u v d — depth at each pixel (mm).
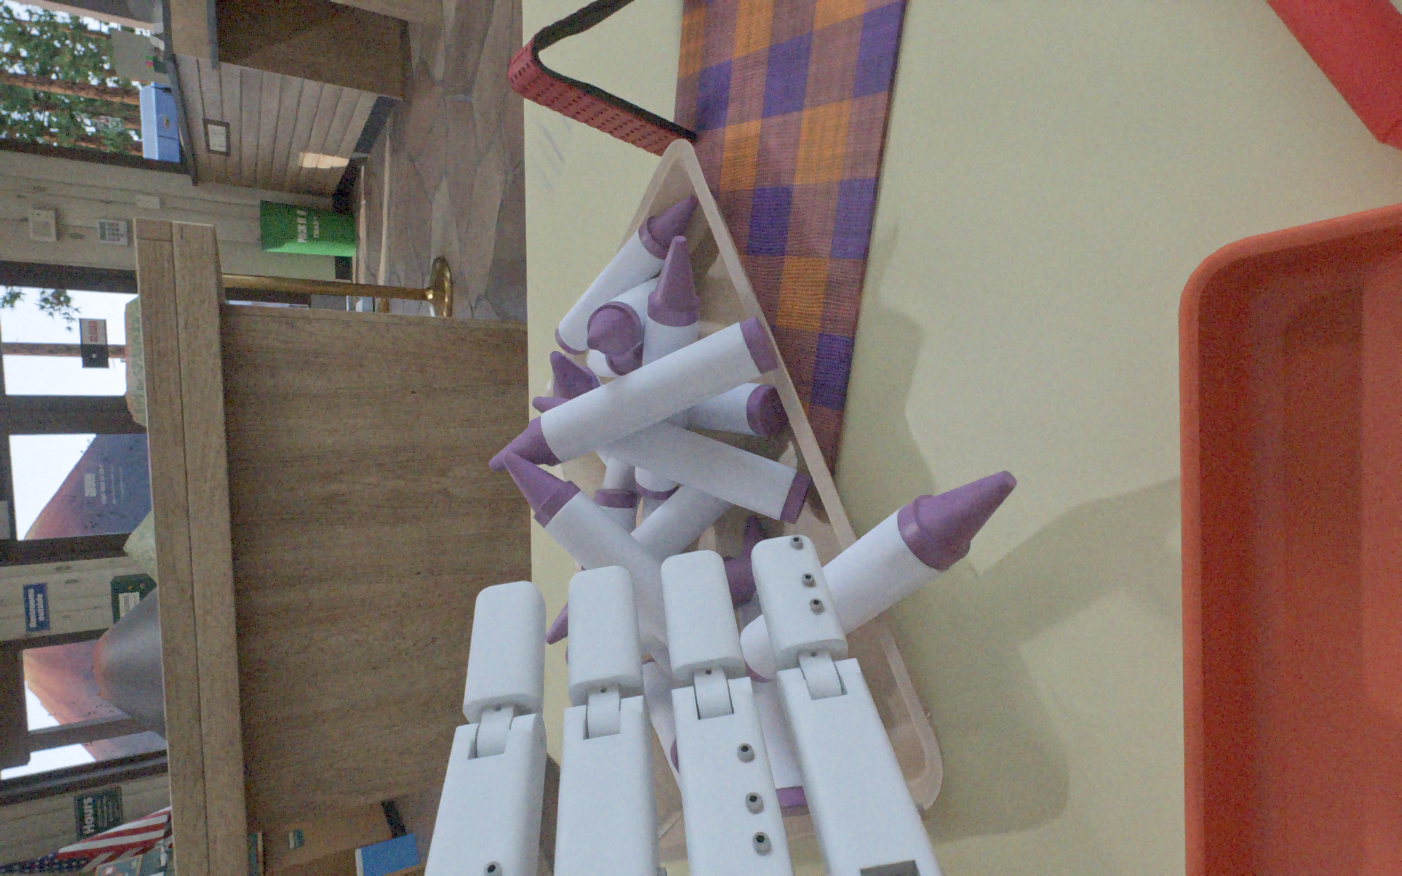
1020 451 174
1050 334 167
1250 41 132
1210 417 124
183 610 1260
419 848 3978
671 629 146
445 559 1560
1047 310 167
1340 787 123
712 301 279
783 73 239
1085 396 160
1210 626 125
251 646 1387
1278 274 125
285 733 1428
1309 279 123
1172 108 143
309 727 1449
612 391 216
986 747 186
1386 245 111
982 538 184
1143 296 149
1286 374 127
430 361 1513
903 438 205
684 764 121
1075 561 164
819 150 226
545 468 449
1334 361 121
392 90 3462
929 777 176
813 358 233
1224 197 136
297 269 5148
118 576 4744
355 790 1503
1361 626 120
